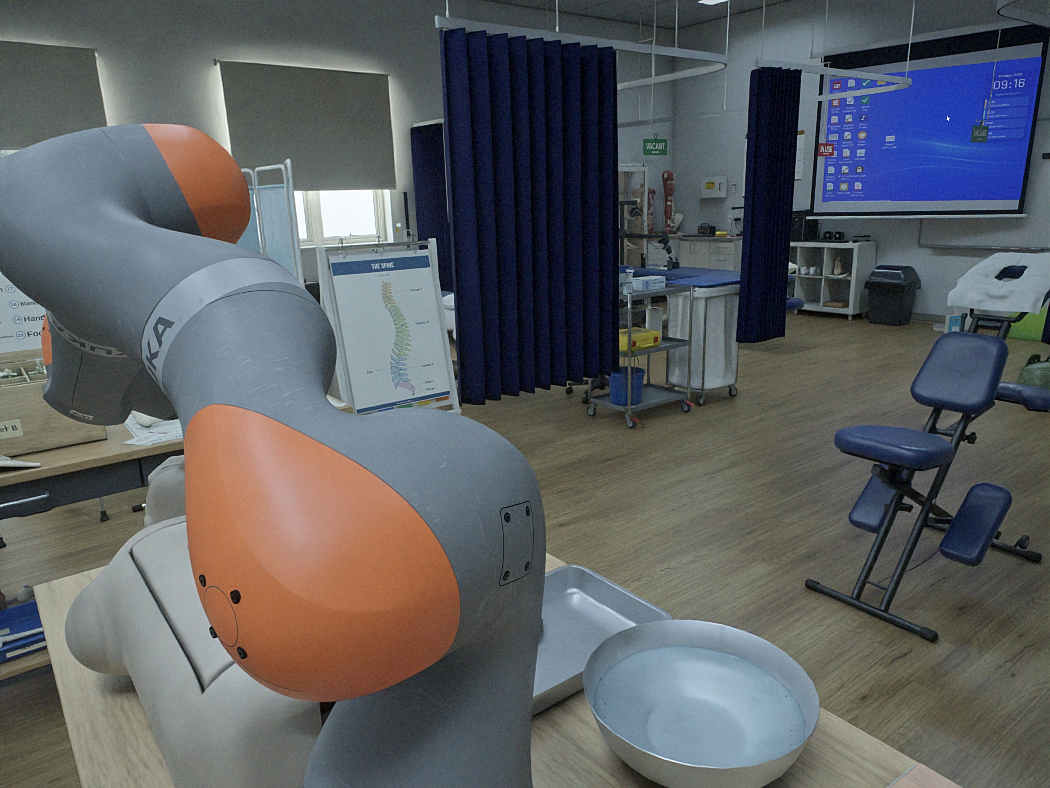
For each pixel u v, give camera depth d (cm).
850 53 790.1
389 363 287.3
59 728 221.6
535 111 378.9
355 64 758.7
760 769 67.5
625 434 473.3
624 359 688.4
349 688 42.2
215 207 67.1
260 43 700.9
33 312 249.6
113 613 86.6
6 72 587.2
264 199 469.0
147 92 653.2
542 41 368.0
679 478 397.8
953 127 742.4
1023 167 711.9
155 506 111.0
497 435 51.7
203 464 45.4
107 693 93.0
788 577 293.3
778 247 517.9
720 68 484.2
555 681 86.0
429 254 299.5
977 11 730.6
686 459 425.7
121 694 92.7
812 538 325.3
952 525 270.0
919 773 71.9
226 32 681.9
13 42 587.0
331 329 59.2
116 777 79.4
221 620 41.5
